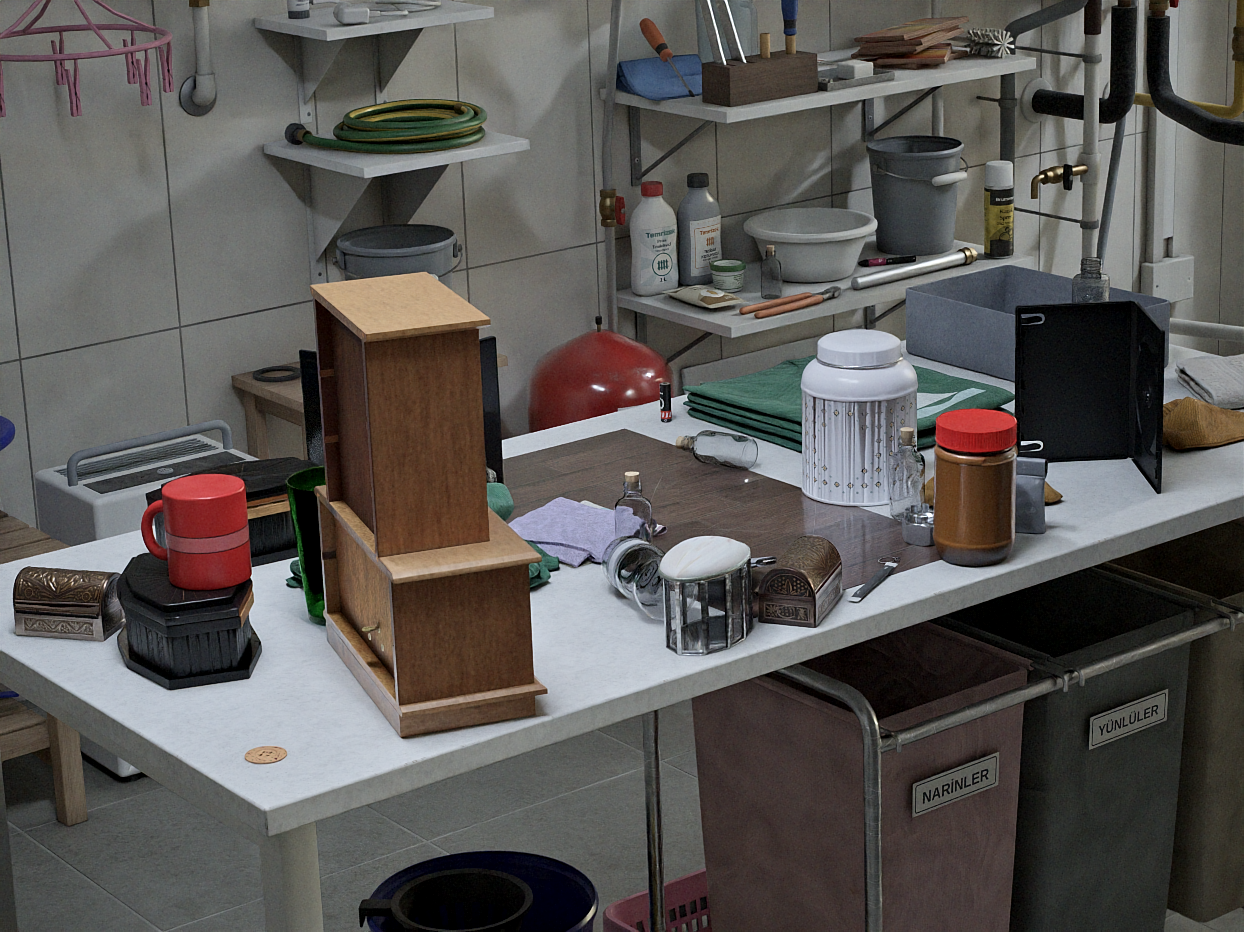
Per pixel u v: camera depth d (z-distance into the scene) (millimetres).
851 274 5438
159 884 4062
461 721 2518
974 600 2854
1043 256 6098
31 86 4536
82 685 2654
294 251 4913
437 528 2503
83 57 4120
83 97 4597
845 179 5686
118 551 3035
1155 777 3222
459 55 5038
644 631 2740
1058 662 3044
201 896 4019
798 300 5227
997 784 3041
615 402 5020
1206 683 3262
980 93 5870
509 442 3380
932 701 2965
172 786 2586
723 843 3166
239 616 2635
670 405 3433
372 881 4046
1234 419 3335
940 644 3149
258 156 4826
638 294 5330
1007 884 3112
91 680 2666
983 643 3101
